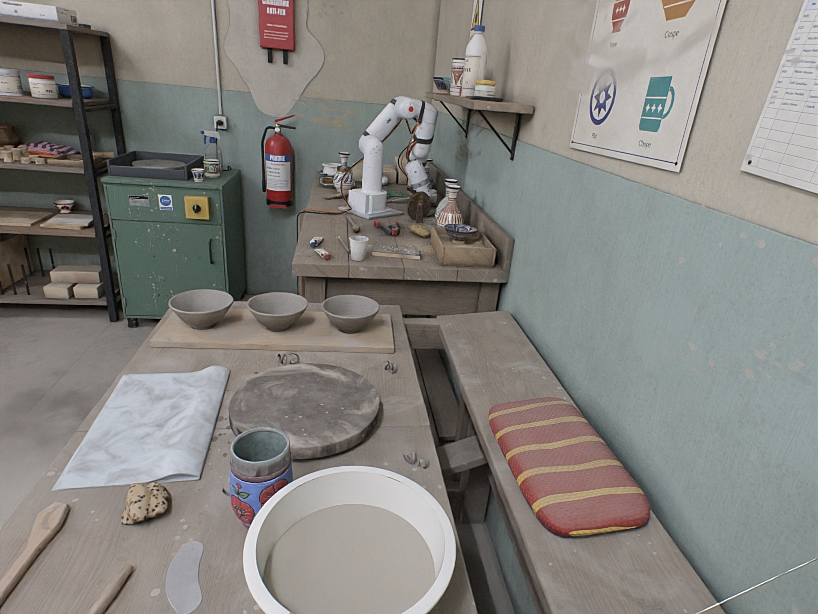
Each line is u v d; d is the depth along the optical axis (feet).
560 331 3.985
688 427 2.540
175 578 2.111
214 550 2.246
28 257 9.886
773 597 2.055
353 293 5.223
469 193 6.862
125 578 2.069
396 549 2.127
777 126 2.082
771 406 2.072
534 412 3.294
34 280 9.838
